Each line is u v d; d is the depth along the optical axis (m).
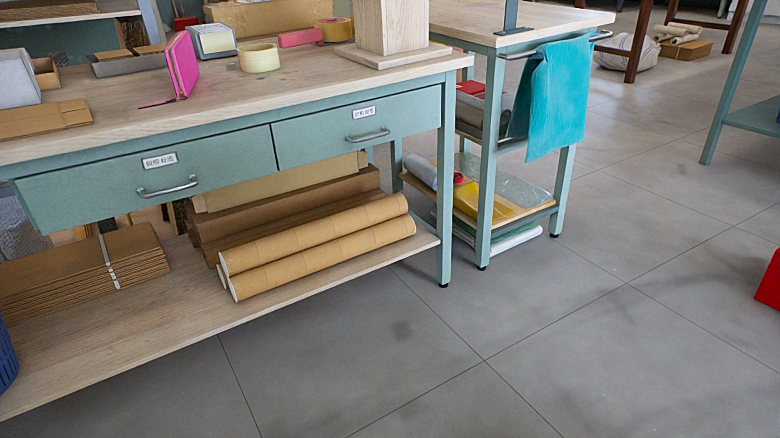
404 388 1.298
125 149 0.939
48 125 0.894
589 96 3.199
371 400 1.271
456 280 1.668
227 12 1.489
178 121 0.938
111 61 1.182
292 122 1.088
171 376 1.370
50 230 0.933
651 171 2.279
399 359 1.383
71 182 0.915
